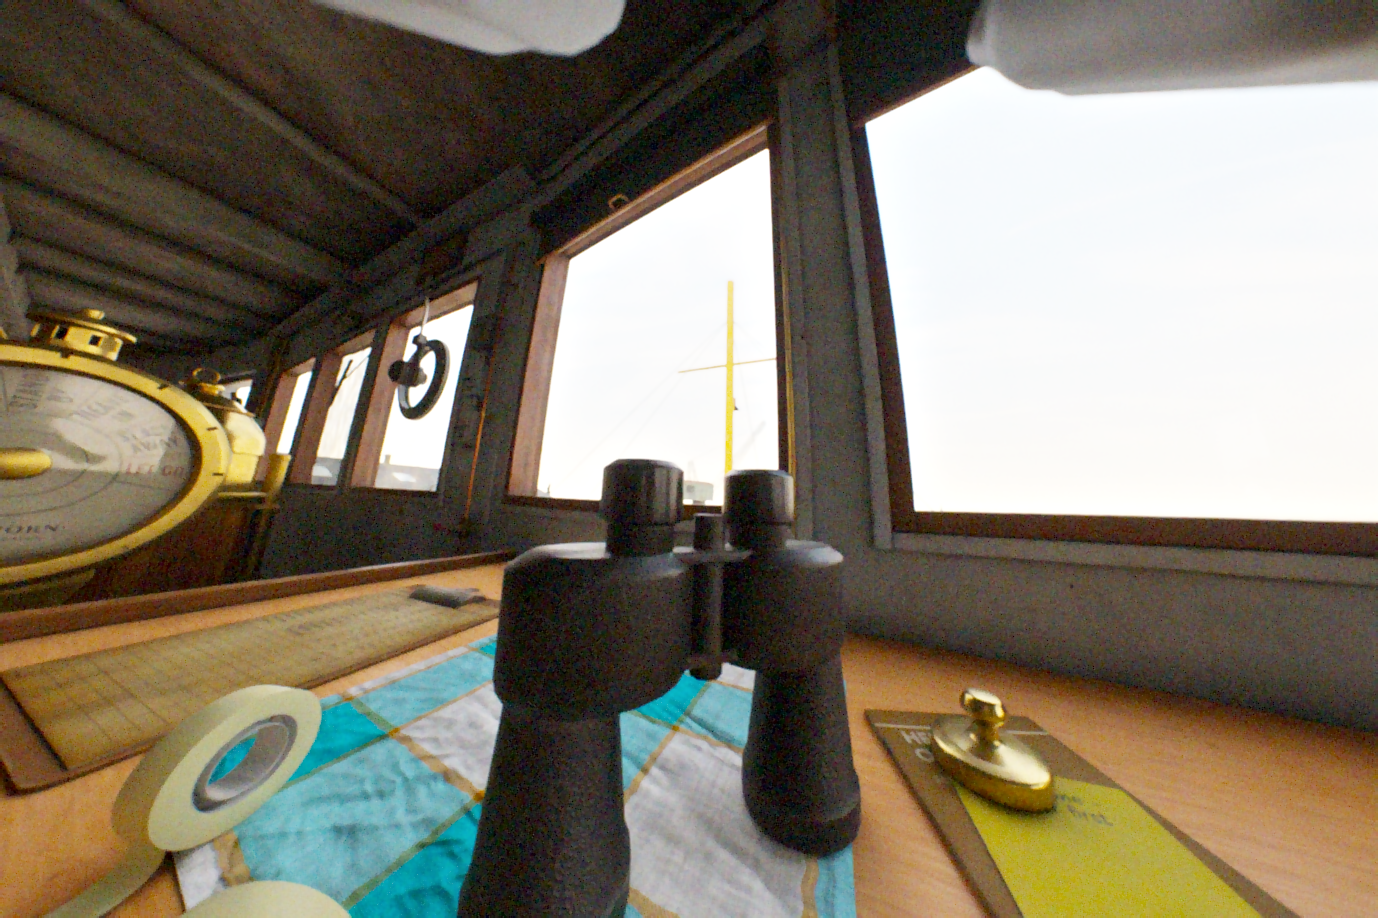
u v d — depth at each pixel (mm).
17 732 154
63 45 782
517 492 875
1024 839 129
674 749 187
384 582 488
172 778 107
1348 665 203
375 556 1131
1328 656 208
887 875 121
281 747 140
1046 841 127
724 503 170
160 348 2793
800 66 596
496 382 1012
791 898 112
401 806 140
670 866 122
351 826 129
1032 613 300
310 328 2129
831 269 484
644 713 220
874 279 441
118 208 1304
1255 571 228
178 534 1063
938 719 192
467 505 899
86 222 1374
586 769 102
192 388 1200
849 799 137
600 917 93
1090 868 116
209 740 117
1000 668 288
